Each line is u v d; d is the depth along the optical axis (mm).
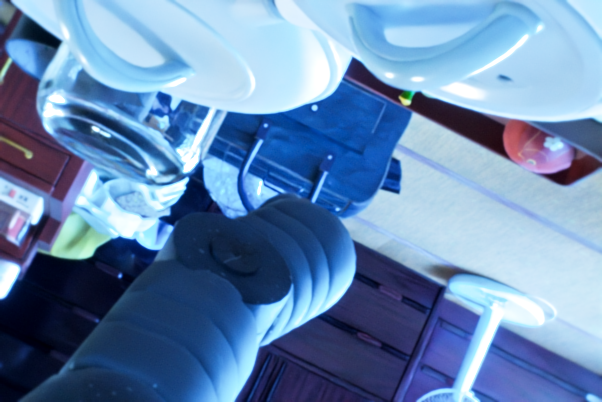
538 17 350
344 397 4553
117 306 141
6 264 3235
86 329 4431
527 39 366
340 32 413
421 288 4682
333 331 4590
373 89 1085
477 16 366
